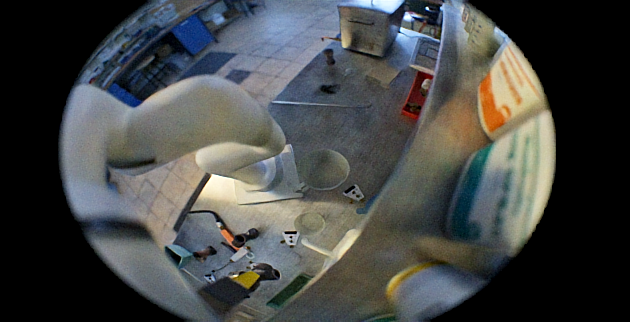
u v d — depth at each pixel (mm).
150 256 52
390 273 122
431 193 143
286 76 1863
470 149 149
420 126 165
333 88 688
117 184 1740
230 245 539
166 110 126
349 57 740
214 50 2307
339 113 648
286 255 509
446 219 132
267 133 223
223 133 156
